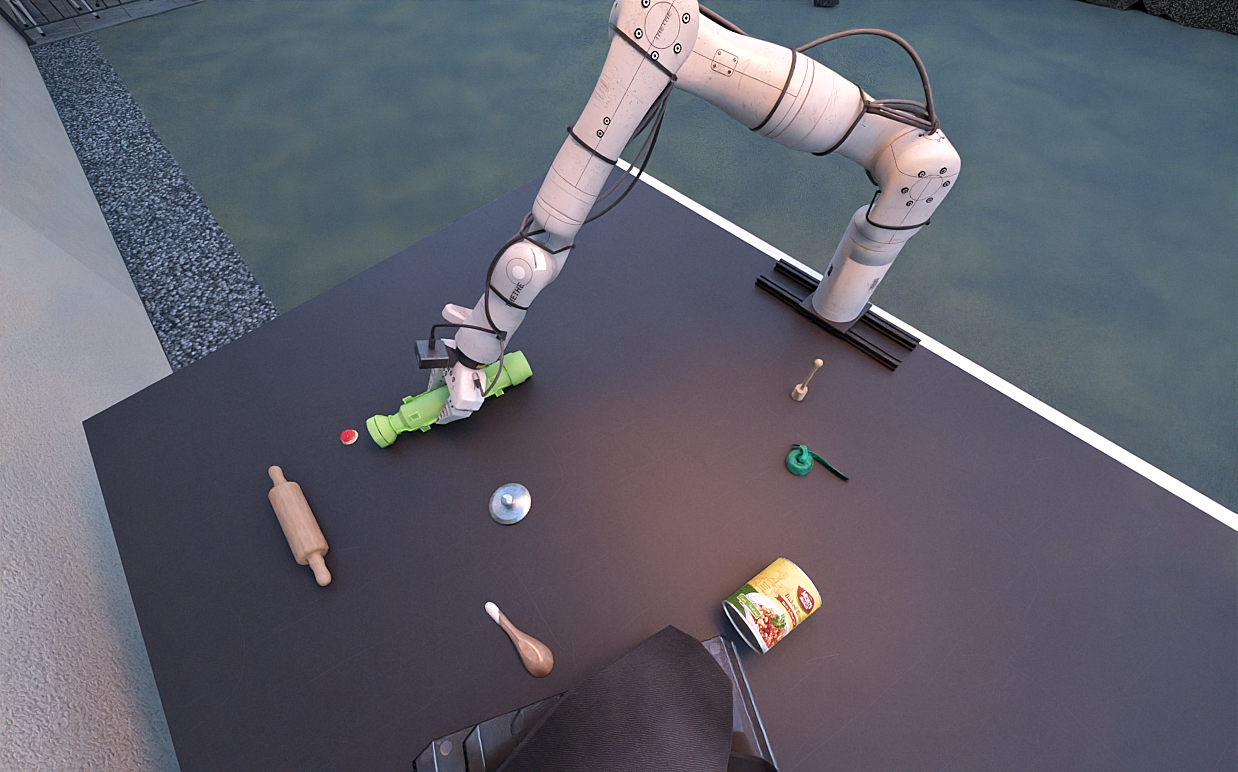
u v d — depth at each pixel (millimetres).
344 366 860
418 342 666
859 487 698
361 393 825
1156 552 633
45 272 1517
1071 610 597
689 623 604
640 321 896
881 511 677
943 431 744
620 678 490
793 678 567
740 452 736
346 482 731
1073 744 523
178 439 785
